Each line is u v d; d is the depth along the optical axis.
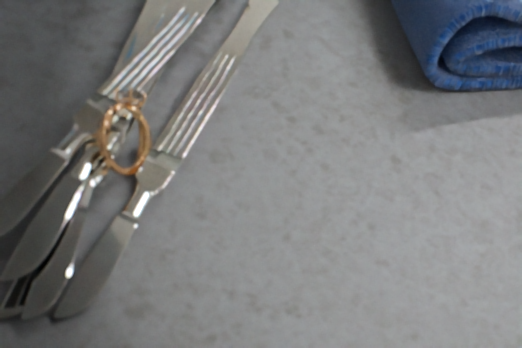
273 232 0.337
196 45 0.387
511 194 0.370
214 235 0.331
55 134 0.345
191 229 0.330
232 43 0.387
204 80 0.371
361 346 0.315
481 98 0.401
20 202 0.309
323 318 0.319
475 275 0.342
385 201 0.355
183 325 0.307
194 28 0.374
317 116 0.376
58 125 0.348
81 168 0.325
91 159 0.329
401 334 0.321
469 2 0.380
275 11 0.410
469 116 0.393
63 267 0.305
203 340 0.305
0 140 0.338
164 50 0.363
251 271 0.325
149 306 0.308
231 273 0.322
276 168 0.355
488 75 0.400
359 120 0.379
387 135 0.377
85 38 0.377
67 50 0.372
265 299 0.319
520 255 0.352
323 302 0.322
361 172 0.362
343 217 0.347
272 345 0.308
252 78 0.382
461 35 0.393
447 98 0.397
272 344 0.309
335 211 0.348
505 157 0.382
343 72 0.394
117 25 0.386
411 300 0.330
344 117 0.378
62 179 0.322
